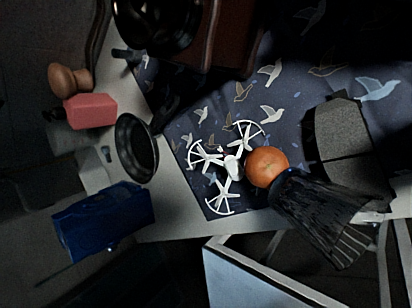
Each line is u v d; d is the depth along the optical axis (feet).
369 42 0.647
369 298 3.532
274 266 4.779
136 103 1.694
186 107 1.295
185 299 8.446
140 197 1.873
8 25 1.329
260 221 1.134
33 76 1.807
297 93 0.830
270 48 0.855
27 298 6.483
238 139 1.087
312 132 0.830
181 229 1.733
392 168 0.689
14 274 6.505
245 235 5.154
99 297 6.558
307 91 0.803
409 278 1.280
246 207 1.173
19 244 6.845
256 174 0.835
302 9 0.744
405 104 0.628
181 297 8.267
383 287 2.319
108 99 1.903
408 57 0.599
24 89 1.897
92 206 1.710
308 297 1.244
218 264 1.685
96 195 1.896
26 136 2.654
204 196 1.405
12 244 6.739
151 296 7.561
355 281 3.617
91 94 1.870
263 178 0.827
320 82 0.765
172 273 8.448
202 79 1.147
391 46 0.616
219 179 1.263
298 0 0.745
